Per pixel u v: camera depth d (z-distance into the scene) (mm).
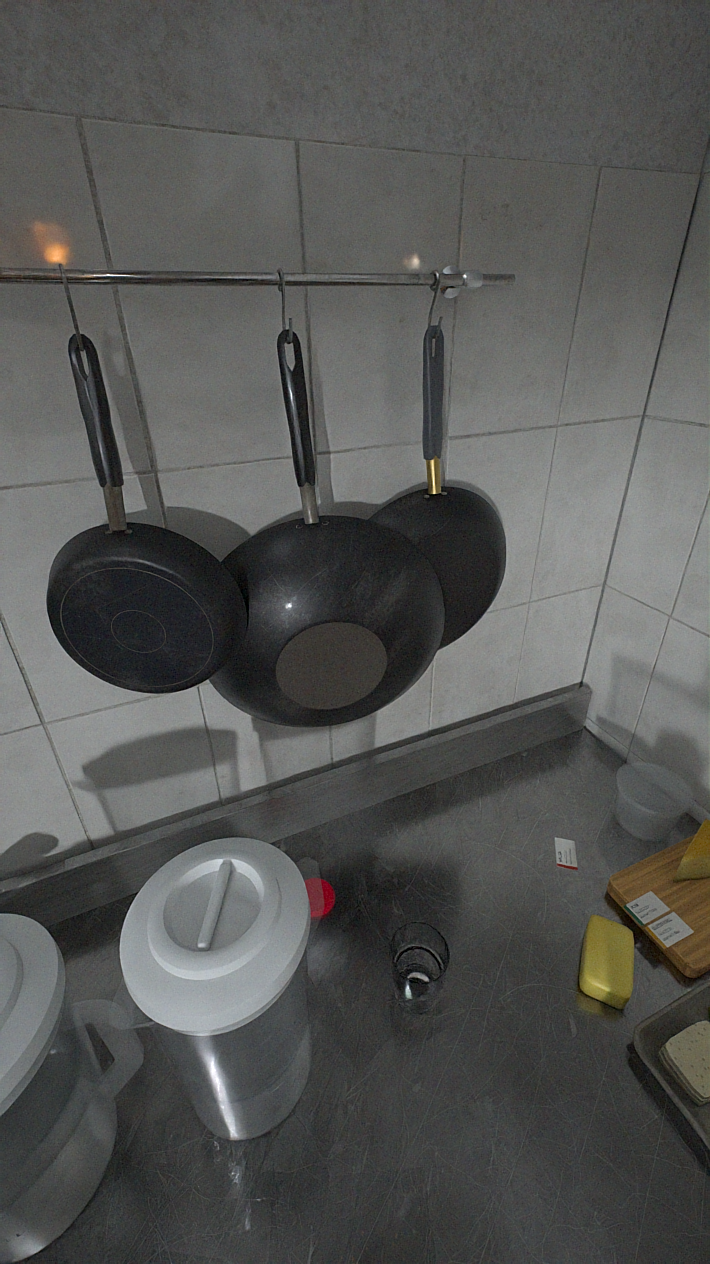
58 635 623
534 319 741
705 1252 531
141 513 647
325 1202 562
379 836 943
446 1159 587
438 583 748
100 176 503
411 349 691
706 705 910
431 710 1016
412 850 917
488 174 636
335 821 973
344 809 976
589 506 943
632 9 626
